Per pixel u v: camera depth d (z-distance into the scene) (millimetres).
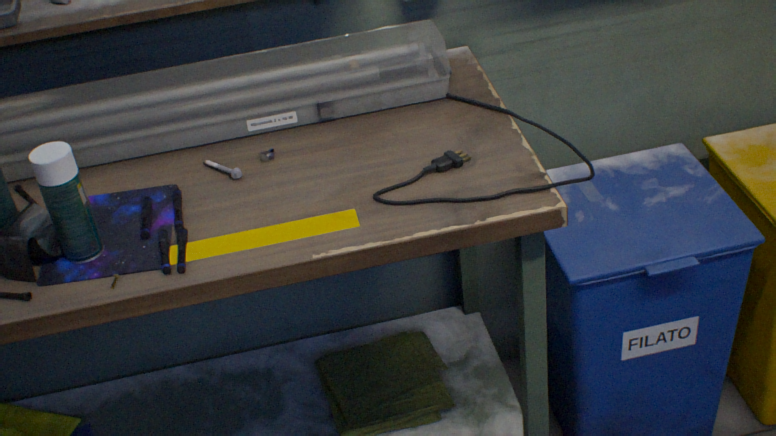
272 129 1828
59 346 2263
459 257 2260
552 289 2081
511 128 1758
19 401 2276
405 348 2237
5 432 2102
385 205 1608
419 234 1536
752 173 2098
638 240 1957
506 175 1642
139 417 2196
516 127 1759
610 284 1922
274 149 1784
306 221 1595
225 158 1777
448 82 1858
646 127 2248
